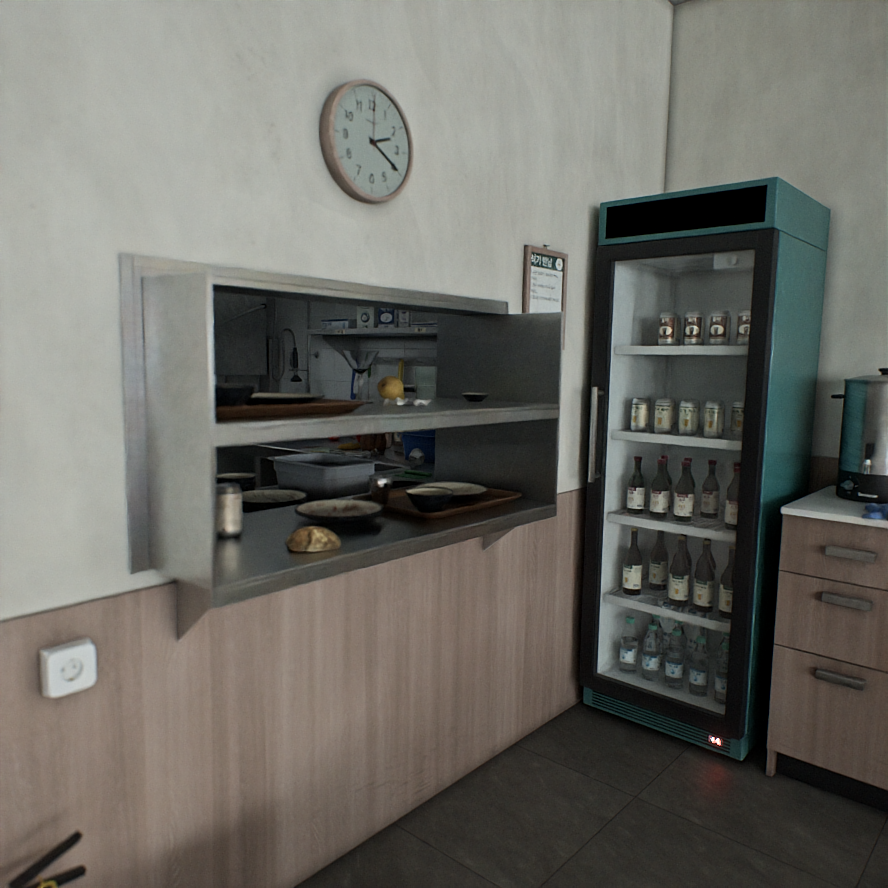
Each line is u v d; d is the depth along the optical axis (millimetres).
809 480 2773
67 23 1284
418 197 1974
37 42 1252
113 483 1416
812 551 2243
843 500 2407
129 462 1430
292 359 4793
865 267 2600
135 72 1379
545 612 2654
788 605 2301
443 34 1991
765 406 2295
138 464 1444
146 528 1468
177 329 1345
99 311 1367
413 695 2142
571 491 2716
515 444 2272
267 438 1393
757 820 2166
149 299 1404
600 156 2658
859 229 2604
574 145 2524
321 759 1890
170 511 1412
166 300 1363
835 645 2221
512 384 2263
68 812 1409
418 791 2198
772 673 2349
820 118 2660
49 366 1310
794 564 2280
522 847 2023
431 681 2198
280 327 4852
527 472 2250
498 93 2189
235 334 4630
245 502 2126
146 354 1428
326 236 1751
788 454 2524
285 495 2307
